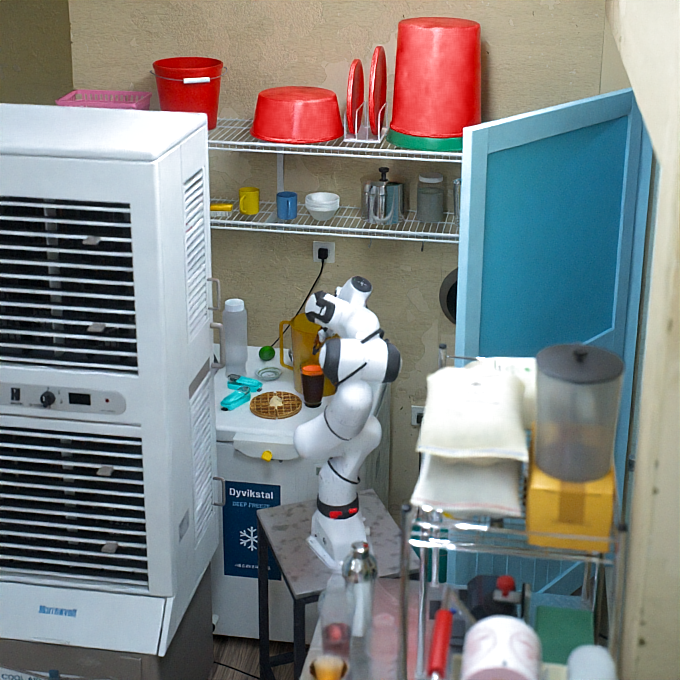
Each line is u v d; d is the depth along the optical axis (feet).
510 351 11.693
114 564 10.125
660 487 6.047
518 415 7.051
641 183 12.969
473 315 10.991
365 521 11.011
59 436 9.767
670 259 5.714
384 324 14.416
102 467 9.758
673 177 5.706
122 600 10.068
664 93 6.328
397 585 9.786
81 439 9.745
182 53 13.776
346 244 14.182
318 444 10.161
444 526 7.127
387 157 12.523
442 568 13.866
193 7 13.598
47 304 9.473
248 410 12.359
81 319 9.501
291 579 10.101
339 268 14.285
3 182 9.153
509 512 6.941
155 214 9.055
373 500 11.376
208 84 12.960
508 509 6.970
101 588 10.135
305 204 13.379
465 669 6.228
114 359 9.937
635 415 13.918
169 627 10.001
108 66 13.949
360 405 9.636
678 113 5.649
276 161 14.000
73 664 10.043
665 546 6.140
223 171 14.128
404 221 13.995
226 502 12.243
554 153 11.547
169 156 9.279
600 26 13.018
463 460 7.024
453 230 13.942
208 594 11.476
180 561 10.221
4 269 10.005
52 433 9.823
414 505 7.352
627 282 13.200
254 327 14.672
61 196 9.119
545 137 11.294
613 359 6.913
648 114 7.172
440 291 14.086
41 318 9.491
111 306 9.458
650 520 6.112
